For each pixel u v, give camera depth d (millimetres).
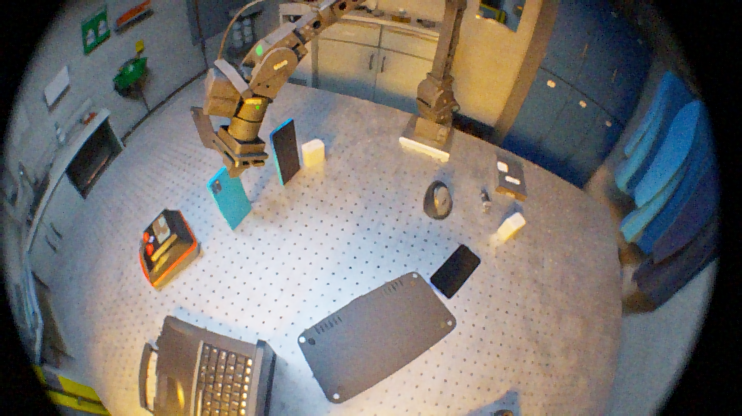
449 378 387
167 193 579
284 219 564
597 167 1416
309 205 591
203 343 369
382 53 1618
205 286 459
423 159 710
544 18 1033
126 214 525
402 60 1608
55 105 449
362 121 793
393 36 1485
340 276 498
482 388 371
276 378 371
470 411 346
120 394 239
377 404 358
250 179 625
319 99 858
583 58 929
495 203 639
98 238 463
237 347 375
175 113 804
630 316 660
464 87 1963
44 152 470
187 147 687
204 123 600
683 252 208
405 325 339
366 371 299
